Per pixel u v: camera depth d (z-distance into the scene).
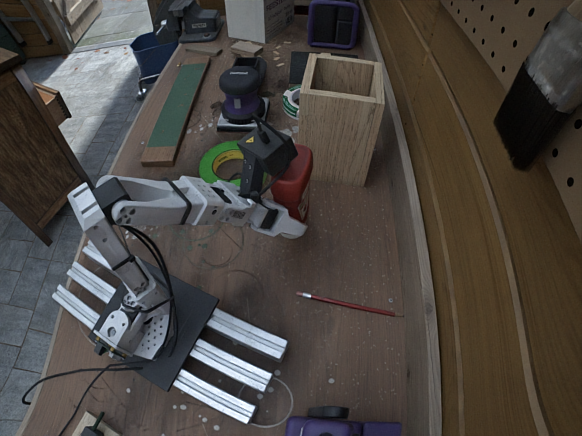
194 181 0.369
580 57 0.132
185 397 0.432
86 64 2.664
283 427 0.412
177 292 0.484
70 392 0.416
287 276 0.543
